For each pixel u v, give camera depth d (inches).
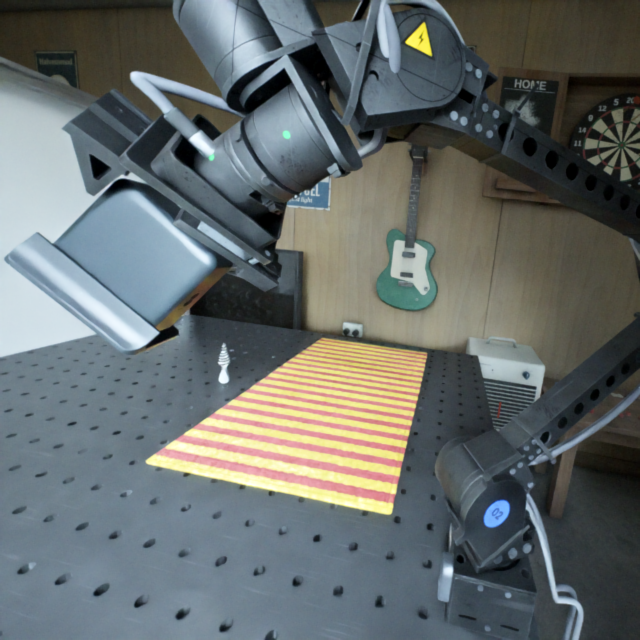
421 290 62.34
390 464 21.00
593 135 54.82
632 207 12.19
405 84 7.20
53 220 33.42
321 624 12.13
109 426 22.21
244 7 6.31
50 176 32.75
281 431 23.32
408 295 63.02
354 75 6.61
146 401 25.79
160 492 17.26
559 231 60.12
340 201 66.98
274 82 7.07
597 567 44.90
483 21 56.84
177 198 7.46
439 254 64.96
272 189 7.95
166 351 35.75
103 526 15.08
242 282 61.97
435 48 7.28
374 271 68.09
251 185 7.75
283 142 7.14
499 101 53.88
